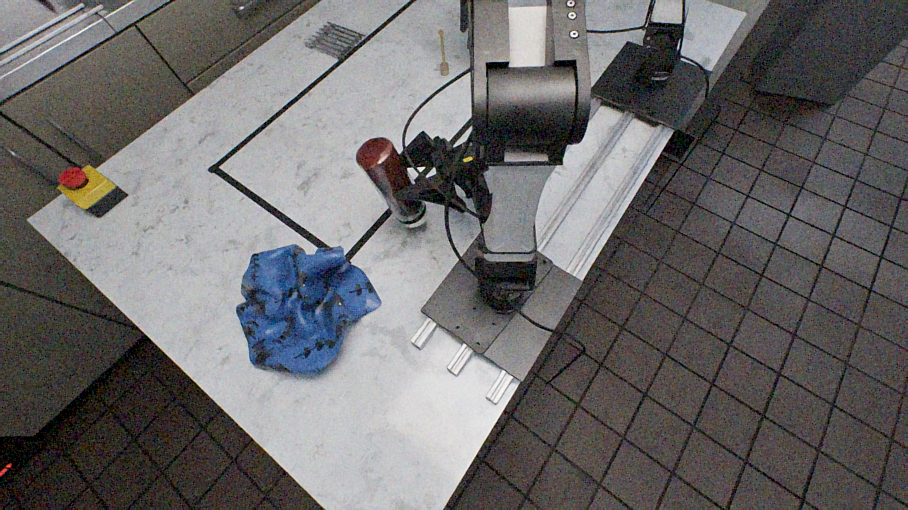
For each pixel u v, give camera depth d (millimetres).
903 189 1588
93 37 838
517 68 313
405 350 646
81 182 749
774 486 1159
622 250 1520
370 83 935
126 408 1342
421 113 884
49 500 1231
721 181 1641
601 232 705
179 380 1376
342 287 663
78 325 1137
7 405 1097
